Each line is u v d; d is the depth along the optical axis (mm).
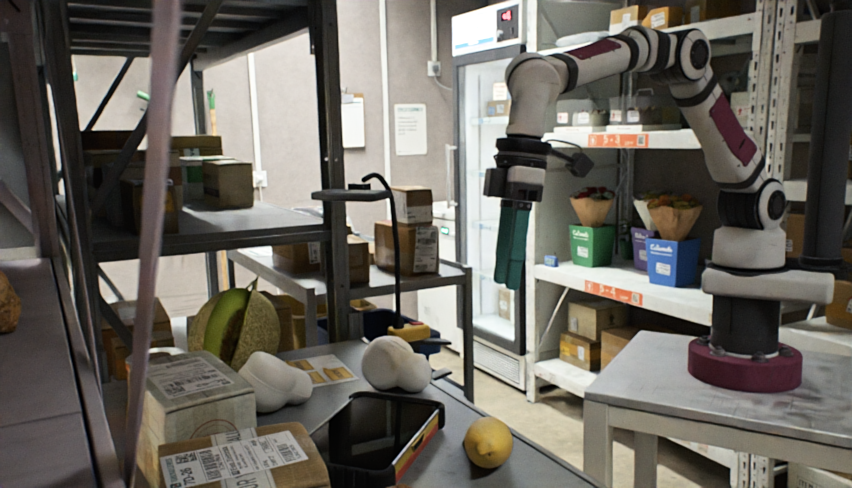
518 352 3497
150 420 826
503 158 875
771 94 2214
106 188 1277
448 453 926
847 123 1128
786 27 2158
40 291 912
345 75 4156
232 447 731
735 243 1173
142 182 1365
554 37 3335
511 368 3604
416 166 4452
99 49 2324
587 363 3275
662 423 1120
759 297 1148
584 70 903
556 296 3551
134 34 1833
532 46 3197
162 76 204
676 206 2764
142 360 322
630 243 3388
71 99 1207
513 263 871
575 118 3164
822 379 1210
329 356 1327
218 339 1158
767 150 2241
